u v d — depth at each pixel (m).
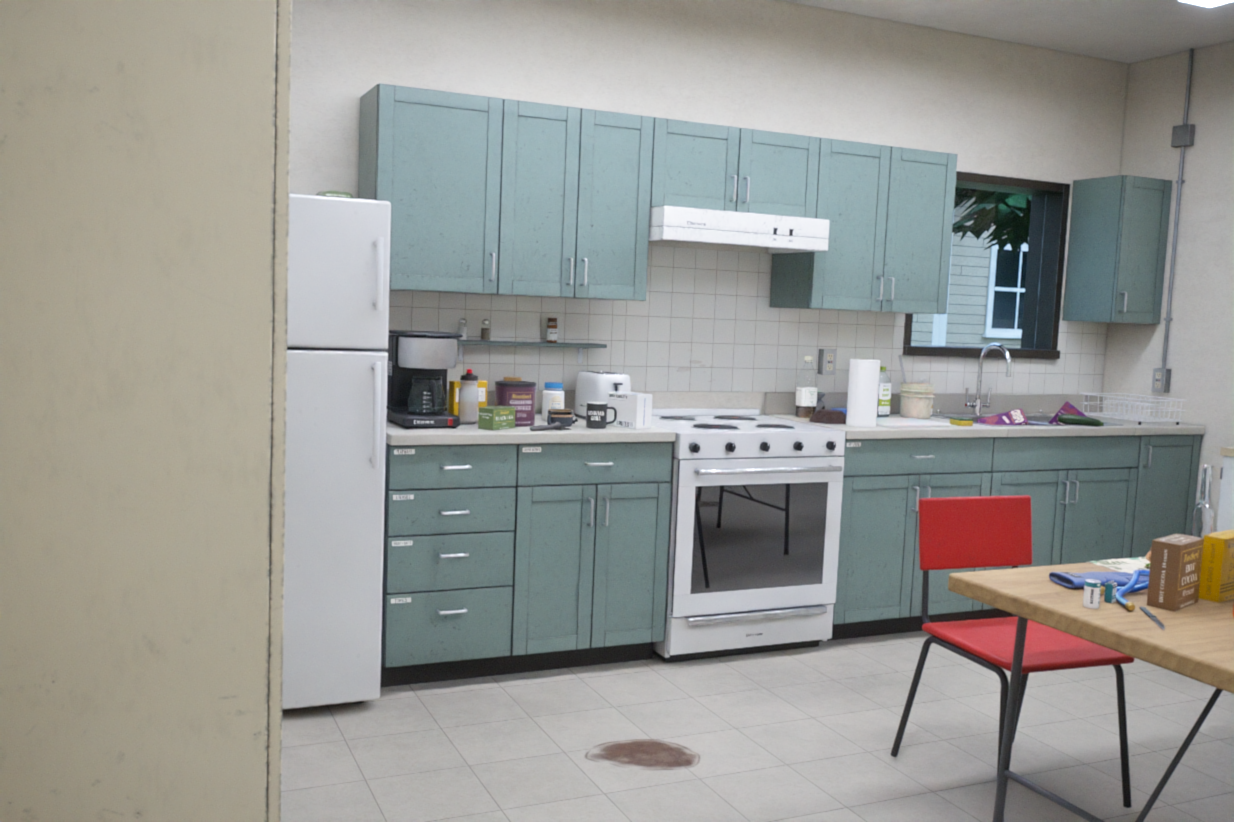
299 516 3.485
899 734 3.409
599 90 4.551
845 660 4.411
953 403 5.466
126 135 1.242
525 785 3.142
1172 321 5.510
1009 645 3.142
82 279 1.238
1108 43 5.360
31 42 1.194
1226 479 4.746
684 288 4.804
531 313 4.525
